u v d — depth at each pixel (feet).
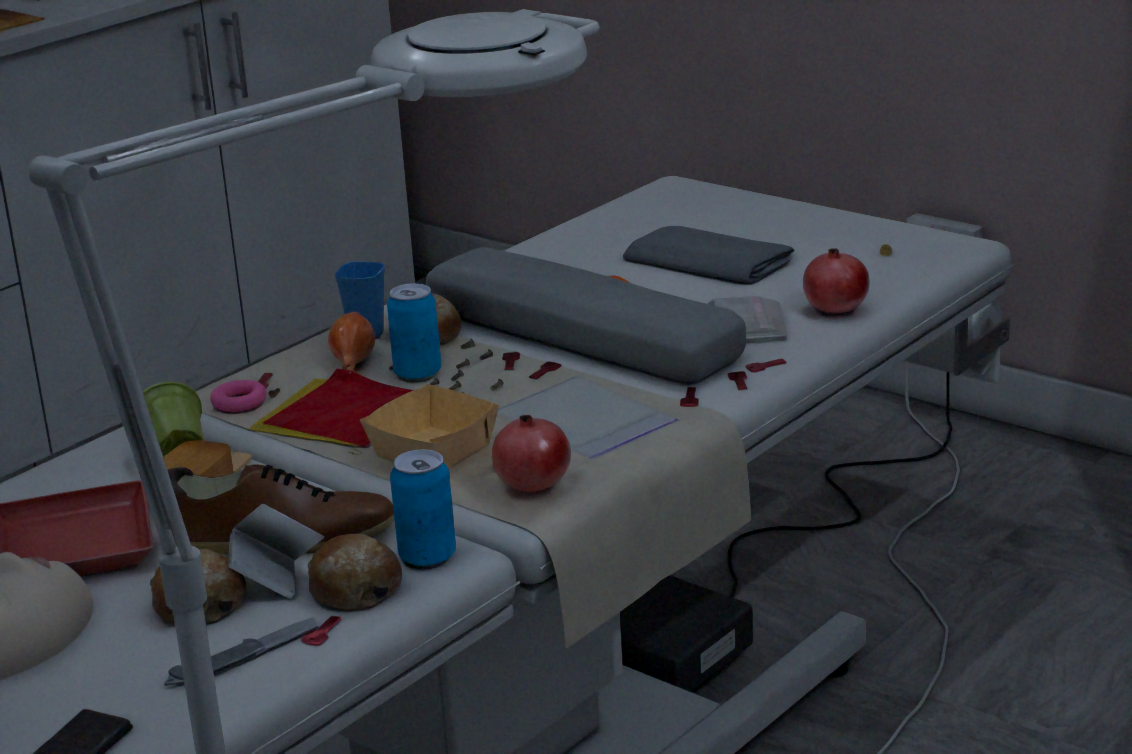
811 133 12.801
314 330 13.711
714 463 8.091
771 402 8.421
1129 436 11.989
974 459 12.133
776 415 8.450
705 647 9.827
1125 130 11.346
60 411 12.156
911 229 10.112
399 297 8.595
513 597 7.674
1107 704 9.661
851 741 9.505
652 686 9.631
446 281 9.263
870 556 11.120
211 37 12.413
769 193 13.200
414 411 8.208
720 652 9.948
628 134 13.831
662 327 8.525
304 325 13.625
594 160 14.128
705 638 9.830
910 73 12.153
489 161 14.828
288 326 13.508
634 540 7.733
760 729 9.472
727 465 8.156
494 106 14.589
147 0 11.881
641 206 10.675
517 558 7.386
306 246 13.469
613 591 7.677
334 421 8.352
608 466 7.837
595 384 8.575
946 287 9.450
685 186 10.937
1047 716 9.599
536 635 8.608
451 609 7.035
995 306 10.552
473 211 15.134
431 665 7.067
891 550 11.148
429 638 6.961
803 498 11.799
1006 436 12.394
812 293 9.047
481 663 8.346
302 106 13.148
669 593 10.240
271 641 6.750
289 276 13.408
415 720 8.454
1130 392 11.934
